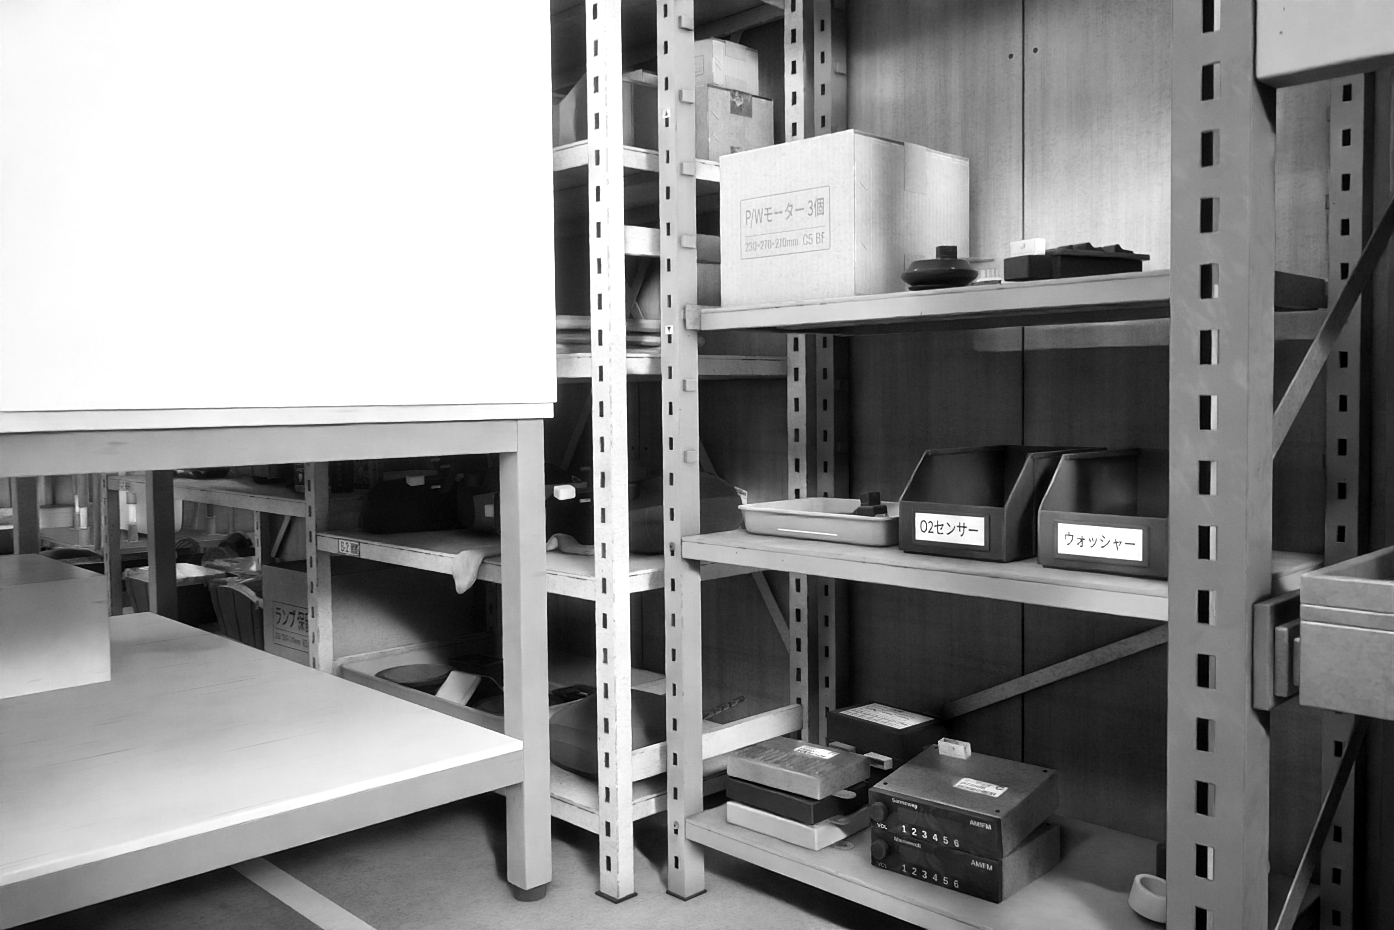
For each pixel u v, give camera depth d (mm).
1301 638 864
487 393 1584
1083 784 1654
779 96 2005
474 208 1563
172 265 1296
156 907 1675
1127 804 1608
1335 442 1354
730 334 2110
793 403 1952
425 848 1883
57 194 1215
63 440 1239
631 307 2277
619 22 1637
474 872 1785
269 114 1367
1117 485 1447
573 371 1702
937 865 1428
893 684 1883
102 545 4909
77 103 1226
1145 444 1569
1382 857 1327
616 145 1638
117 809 1399
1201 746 964
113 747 1650
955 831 1407
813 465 1950
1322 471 1413
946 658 1809
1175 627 927
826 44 1861
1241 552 888
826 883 1488
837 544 1548
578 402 2430
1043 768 1493
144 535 5257
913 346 1829
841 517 1536
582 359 1686
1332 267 1349
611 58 1628
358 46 1442
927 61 1789
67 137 1220
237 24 1339
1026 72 1672
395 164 1481
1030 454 1385
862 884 1446
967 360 1760
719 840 1624
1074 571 1293
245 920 1630
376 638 2476
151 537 2688
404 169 1490
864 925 1592
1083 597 1221
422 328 1513
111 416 1262
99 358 1247
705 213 2143
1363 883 1400
